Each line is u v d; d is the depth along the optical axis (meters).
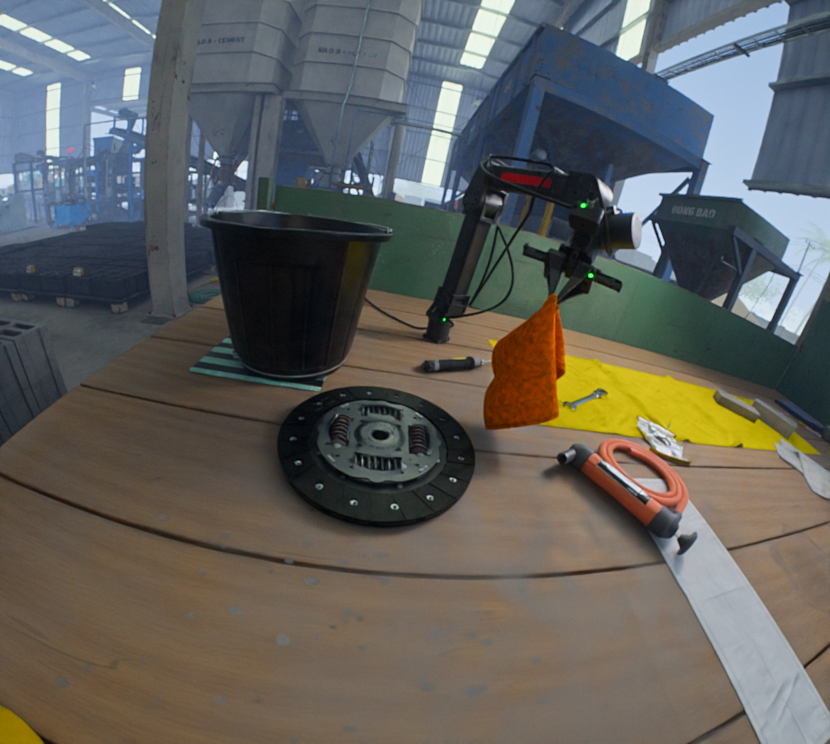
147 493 0.288
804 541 0.403
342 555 0.301
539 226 3.388
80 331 1.942
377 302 1.059
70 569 0.186
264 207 0.959
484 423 0.534
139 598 0.197
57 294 2.148
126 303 2.389
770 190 2.113
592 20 5.019
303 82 5.659
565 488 0.457
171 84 1.537
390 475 0.385
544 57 2.147
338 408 0.478
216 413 0.438
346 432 0.435
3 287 1.991
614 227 0.444
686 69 2.652
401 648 0.233
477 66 10.383
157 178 1.894
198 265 3.499
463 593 0.291
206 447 0.374
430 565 0.313
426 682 0.210
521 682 0.218
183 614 0.203
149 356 0.511
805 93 1.466
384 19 5.020
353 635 0.234
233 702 0.160
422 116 12.867
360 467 0.382
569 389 0.771
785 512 0.479
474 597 0.289
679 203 2.030
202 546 0.271
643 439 0.635
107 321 2.182
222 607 0.221
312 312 0.474
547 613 0.281
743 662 0.219
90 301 2.442
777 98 1.783
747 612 0.278
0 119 7.426
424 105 12.586
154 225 2.081
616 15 4.217
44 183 6.470
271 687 0.179
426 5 7.048
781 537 0.423
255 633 0.212
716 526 0.424
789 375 1.508
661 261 2.518
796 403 1.440
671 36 2.870
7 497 0.201
